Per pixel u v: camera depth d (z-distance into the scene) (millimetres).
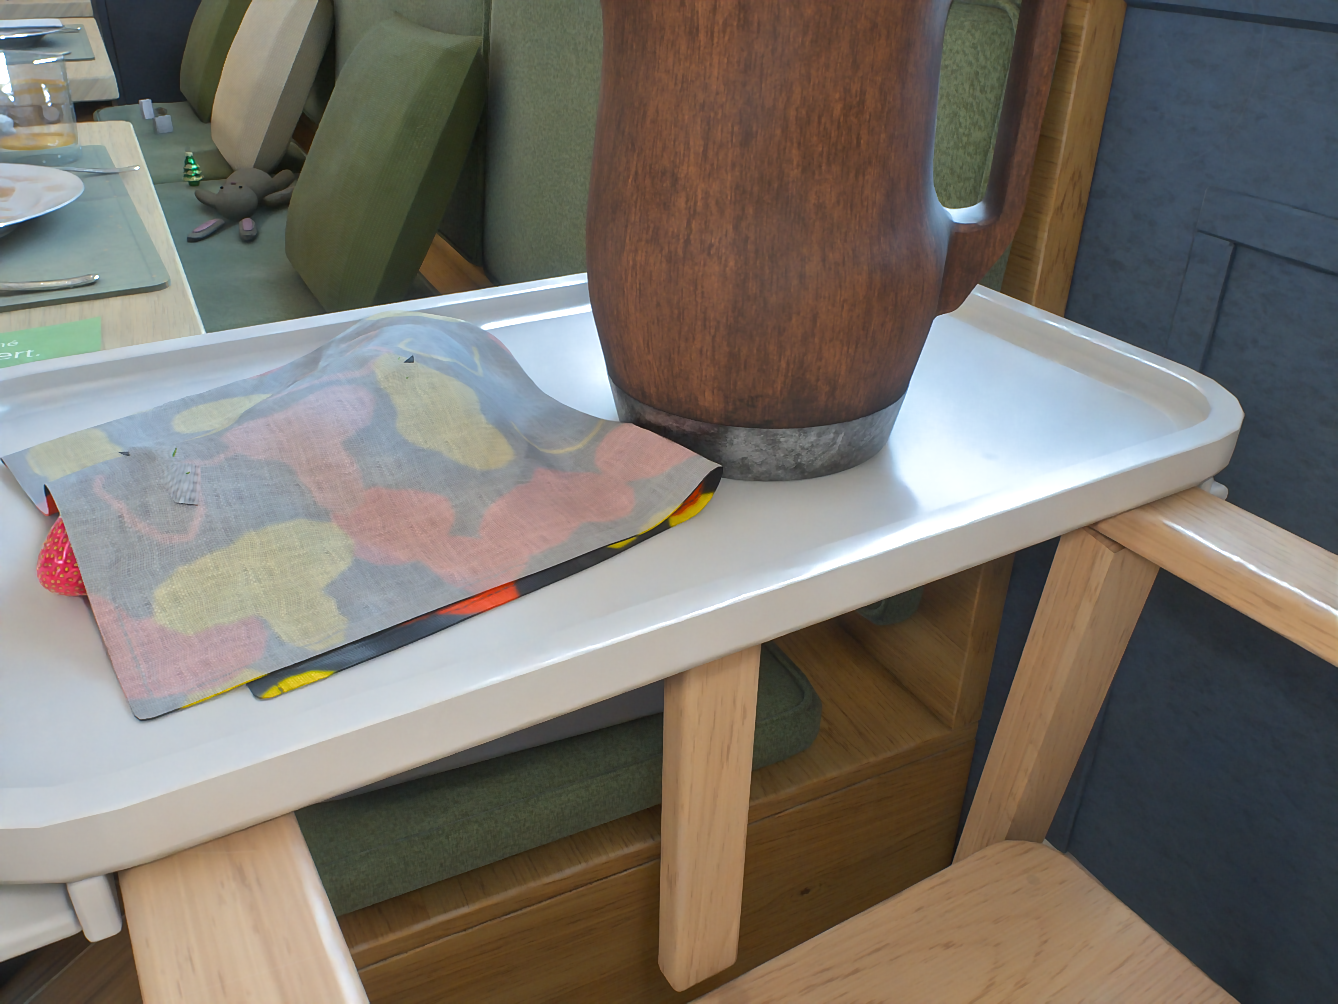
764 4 311
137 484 308
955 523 338
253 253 1652
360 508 342
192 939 226
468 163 1437
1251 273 570
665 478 370
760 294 342
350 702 259
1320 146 523
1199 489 409
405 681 266
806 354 353
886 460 405
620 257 361
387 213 1273
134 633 292
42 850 227
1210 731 657
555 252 1164
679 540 353
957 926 484
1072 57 606
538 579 329
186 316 572
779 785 789
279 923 230
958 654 815
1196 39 570
